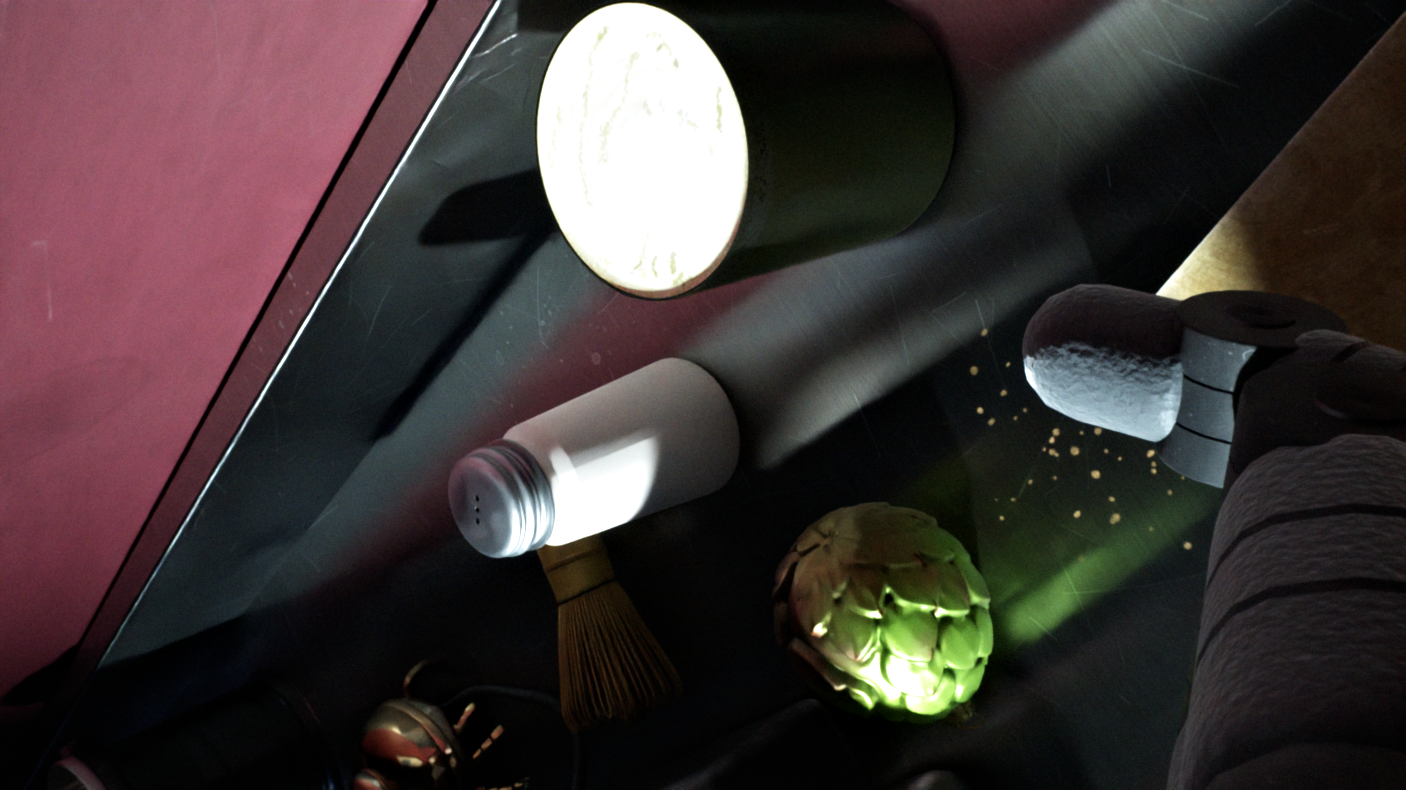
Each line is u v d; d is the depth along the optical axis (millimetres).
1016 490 396
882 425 425
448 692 671
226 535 650
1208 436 184
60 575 638
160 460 575
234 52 345
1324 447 115
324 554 724
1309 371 131
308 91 380
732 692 515
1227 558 109
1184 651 372
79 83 322
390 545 670
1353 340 172
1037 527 395
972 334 391
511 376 557
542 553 526
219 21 330
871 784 475
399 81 390
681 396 451
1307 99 309
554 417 426
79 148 345
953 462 409
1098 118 345
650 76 314
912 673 371
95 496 571
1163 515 365
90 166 355
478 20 357
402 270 475
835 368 432
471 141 414
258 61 354
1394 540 98
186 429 560
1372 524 101
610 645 508
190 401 535
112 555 654
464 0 359
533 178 466
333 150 418
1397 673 83
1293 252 293
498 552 408
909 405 415
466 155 421
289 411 542
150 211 391
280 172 412
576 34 326
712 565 502
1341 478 109
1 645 686
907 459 422
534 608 595
